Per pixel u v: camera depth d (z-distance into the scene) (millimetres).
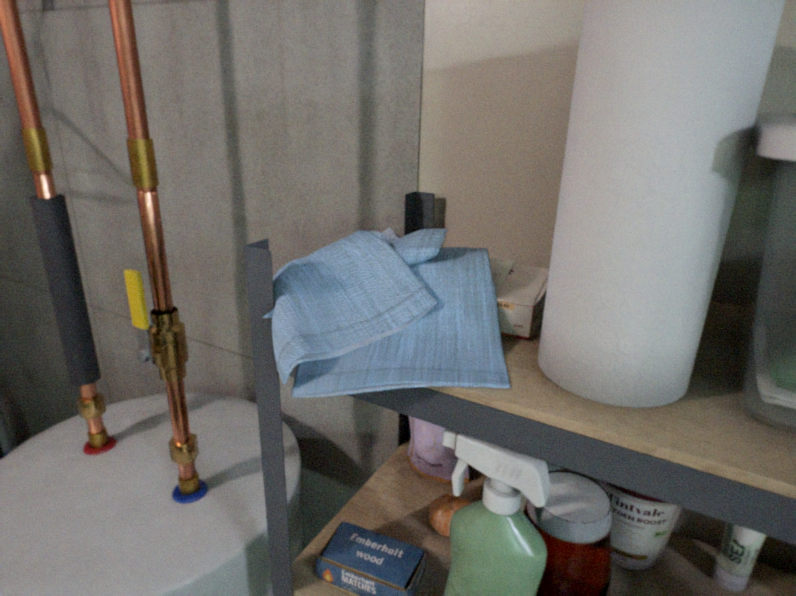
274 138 858
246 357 1056
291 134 839
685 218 346
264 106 848
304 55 785
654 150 335
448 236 765
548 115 650
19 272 1390
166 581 633
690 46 311
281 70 812
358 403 947
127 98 562
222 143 915
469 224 744
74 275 741
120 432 884
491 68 665
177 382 688
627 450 367
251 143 884
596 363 395
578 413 390
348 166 806
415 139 741
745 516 342
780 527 334
